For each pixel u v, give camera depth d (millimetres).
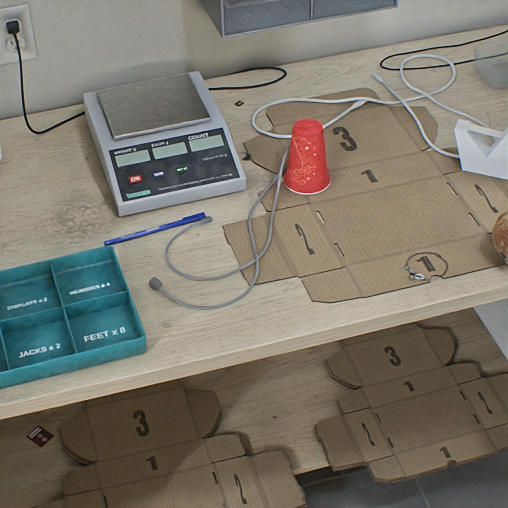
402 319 1576
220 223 1740
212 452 2272
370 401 2349
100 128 1844
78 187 1836
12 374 1488
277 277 1632
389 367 2419
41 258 1705
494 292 1591
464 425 2278
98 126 1849
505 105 1937
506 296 1604
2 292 1647
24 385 1506
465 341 2480
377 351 2458
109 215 1774
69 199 1813
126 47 1986
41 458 2312
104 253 1671
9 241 1742
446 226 1693
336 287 1607
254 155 1865
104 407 2385
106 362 1525
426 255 1645
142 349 1527
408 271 1621
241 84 2041
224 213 1758
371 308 1573
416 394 2353
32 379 1505
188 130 1822
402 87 2000
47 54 1954
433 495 2371
